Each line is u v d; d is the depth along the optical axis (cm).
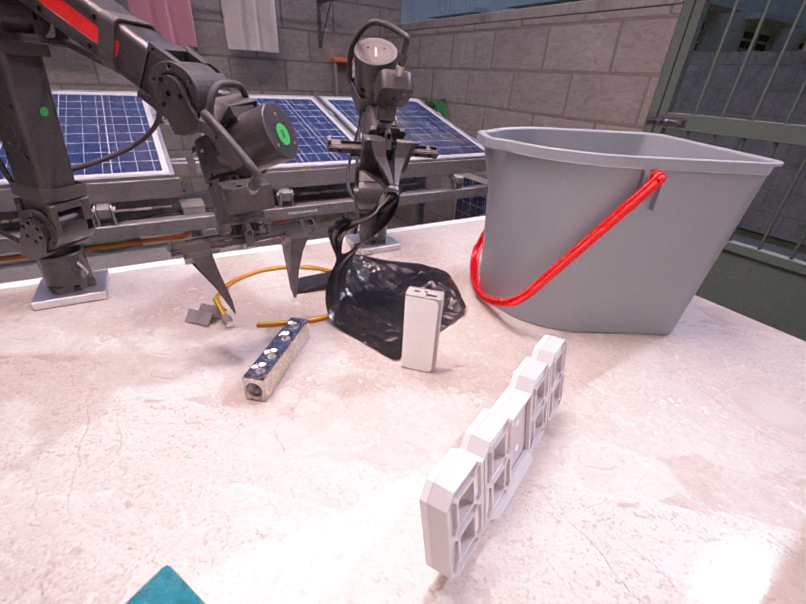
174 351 53.4
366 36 323.6
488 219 65.6
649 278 57.2
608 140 73.6
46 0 41.8
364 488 37.2
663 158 47.6
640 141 73.8
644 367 55.4
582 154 48.6
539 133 72.6
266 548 32.1
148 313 61.1
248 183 38.2
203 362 51.7
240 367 51.2
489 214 64.9
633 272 56.7
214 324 59.4
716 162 47.9
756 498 38.3
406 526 34.3
